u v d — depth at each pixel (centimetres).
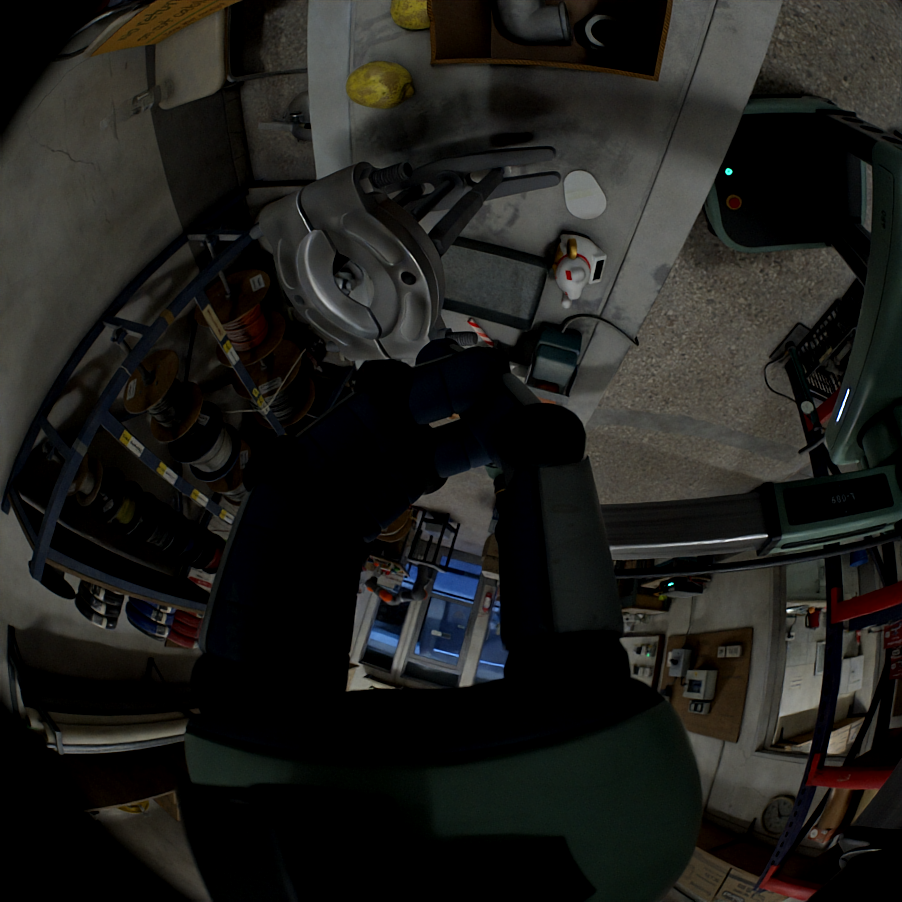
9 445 30.6
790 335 132.9
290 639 5.2
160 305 98.0
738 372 162.0
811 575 246.3
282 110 93.3
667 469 250.6
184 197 87.9
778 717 208.8
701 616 256.8
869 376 35.6
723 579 248.5
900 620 60.2
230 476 136.5
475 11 21.8
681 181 39.4
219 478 122.8
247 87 80.7
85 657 49.2
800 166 61.6
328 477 7.5
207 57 39.1
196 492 98.7
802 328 127.5
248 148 107.3
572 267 47.4
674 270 129.6
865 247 58.1
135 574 80.9
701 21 19.9
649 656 293.3
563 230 51.4
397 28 27.2
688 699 215.7
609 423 221.8
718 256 118.2
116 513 66.6
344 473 7.9
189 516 138.5
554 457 7.6
